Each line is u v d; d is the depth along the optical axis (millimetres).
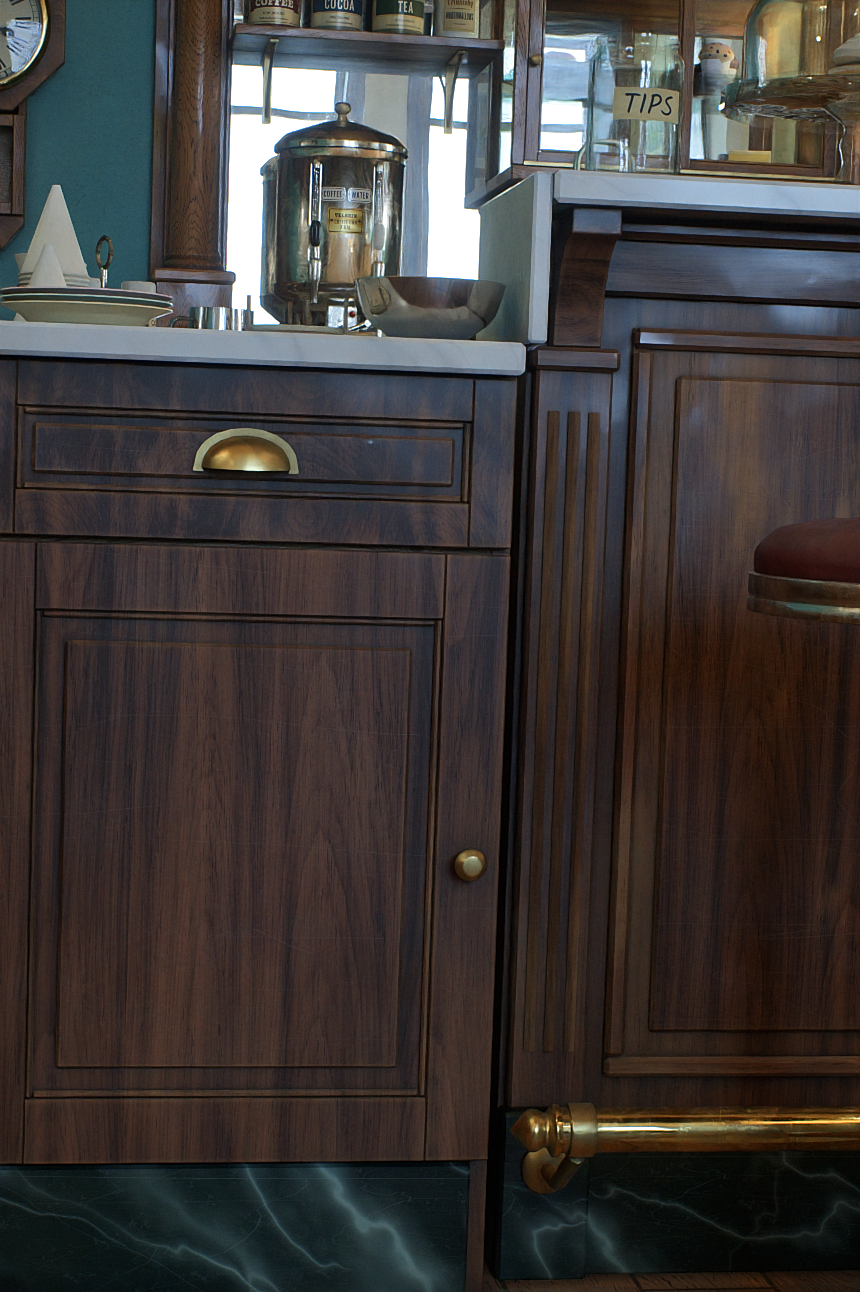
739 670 2337
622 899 2337
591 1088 2363
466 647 2214
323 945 2221
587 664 2299
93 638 2172
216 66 4762
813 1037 2388
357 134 4606
